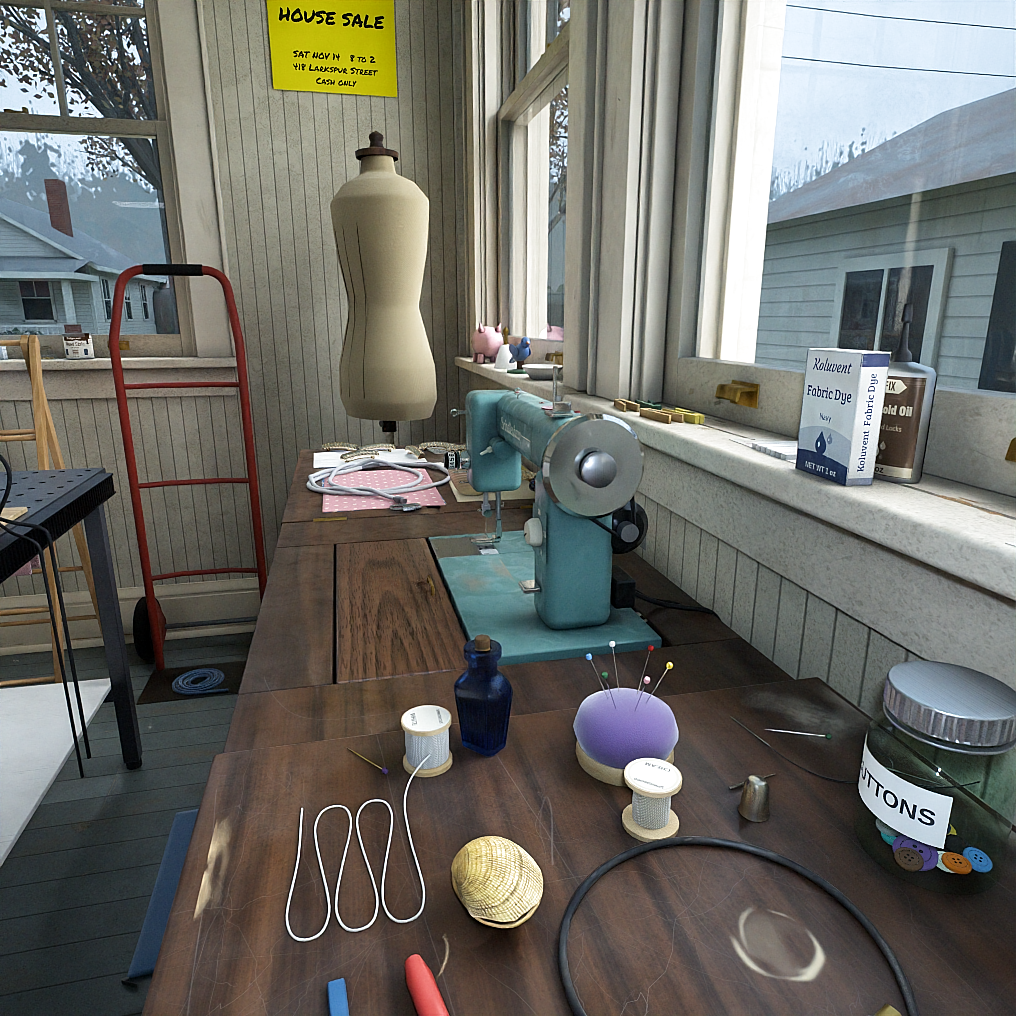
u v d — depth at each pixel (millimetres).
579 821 420
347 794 444
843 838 407
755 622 770
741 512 752
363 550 960
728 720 525
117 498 2260
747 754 484
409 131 2180
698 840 400
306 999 311
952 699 359
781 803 436
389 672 633
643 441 870
